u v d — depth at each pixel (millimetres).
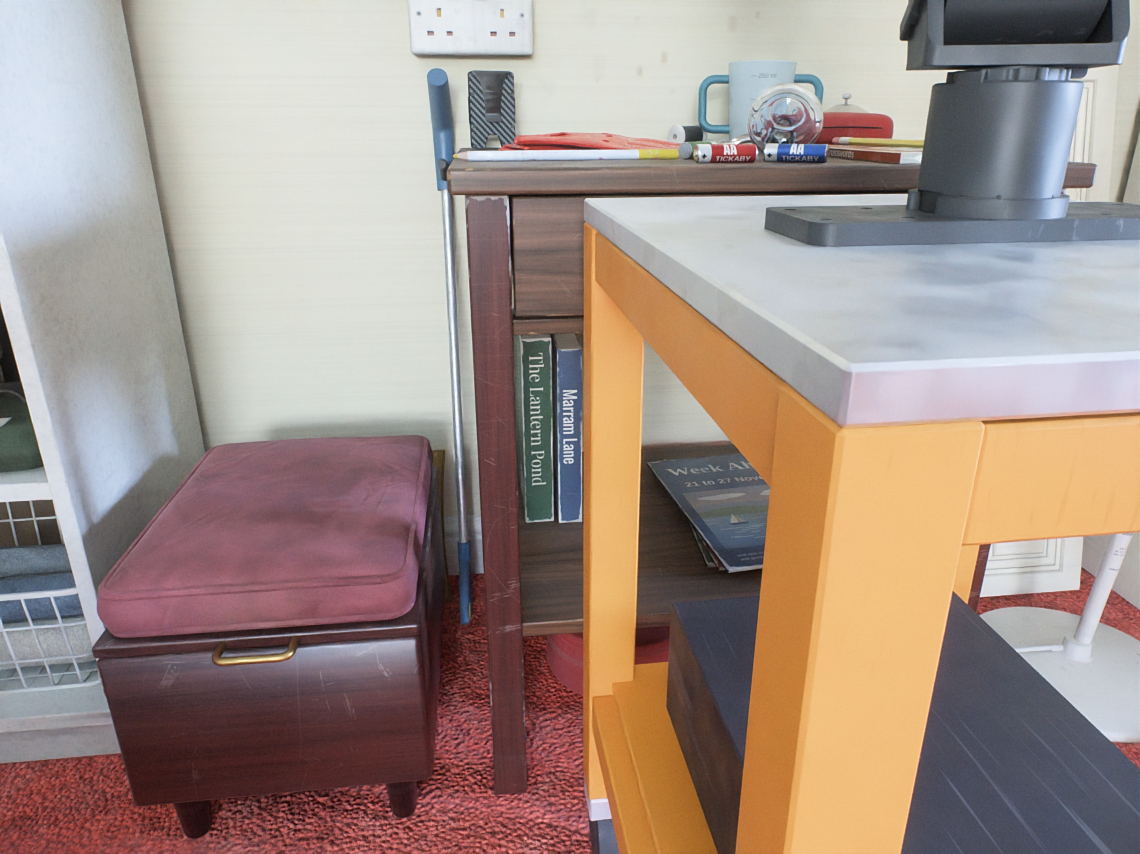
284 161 992
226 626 671
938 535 198
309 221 1021
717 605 590
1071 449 197
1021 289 257
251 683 688
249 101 963
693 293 296
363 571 678
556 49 984
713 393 284
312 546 704
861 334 203
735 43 1007
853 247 341
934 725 474
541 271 632
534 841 768
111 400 825
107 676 668
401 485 824
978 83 343
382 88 976
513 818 794
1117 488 203
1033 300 241
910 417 185
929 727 472
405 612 696
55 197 733
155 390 934
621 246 428
